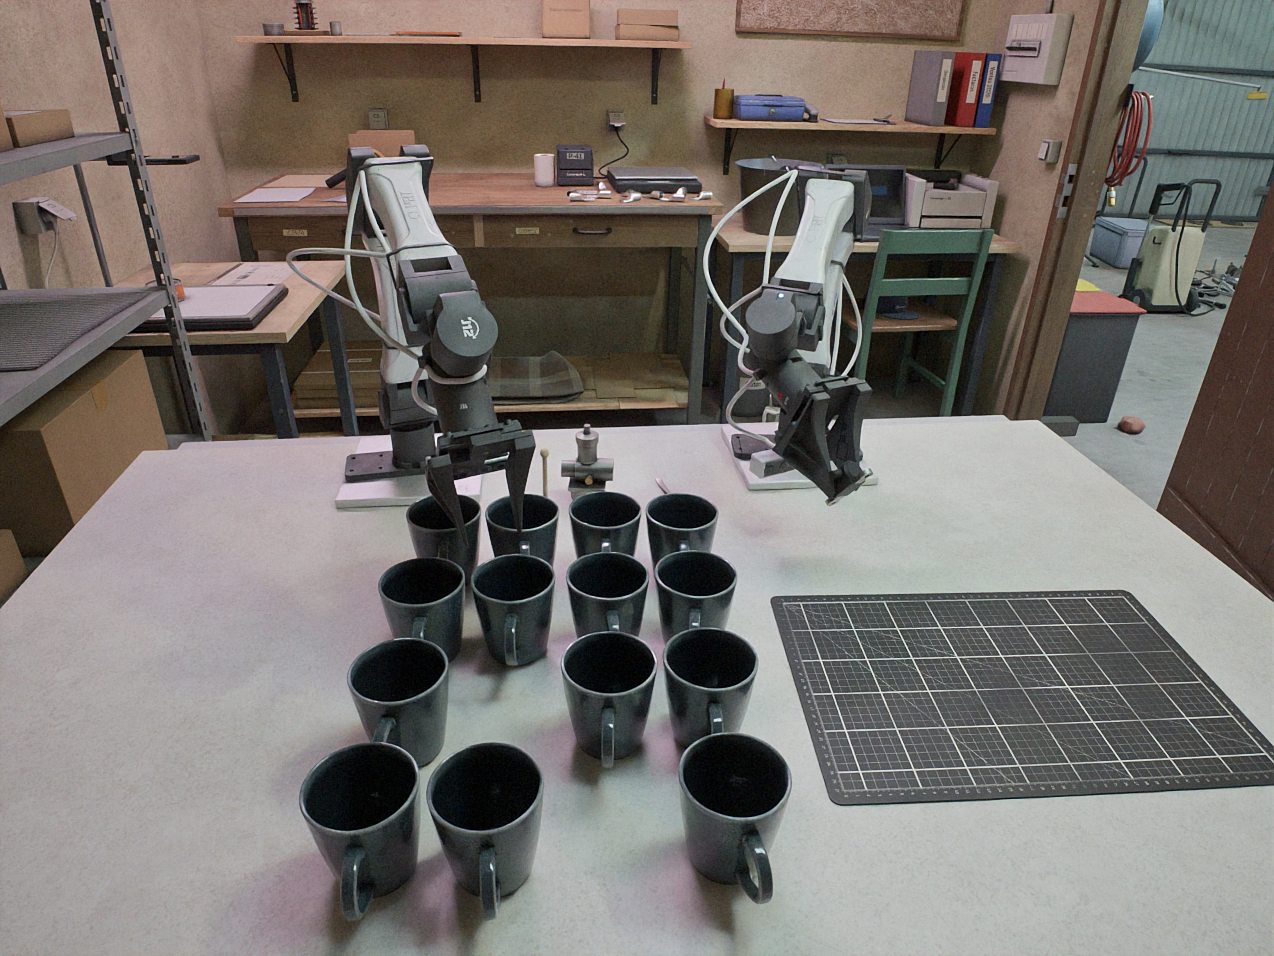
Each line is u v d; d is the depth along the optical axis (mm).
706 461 1263
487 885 539
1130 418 3300
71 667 819
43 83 1910
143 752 725
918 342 3658
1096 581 999
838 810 690
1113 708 800
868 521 1115
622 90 3084
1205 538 2026
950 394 3141
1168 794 708
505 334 3491
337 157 3081
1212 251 6590
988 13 3090
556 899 612
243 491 1148
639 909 606
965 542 1073
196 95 2791
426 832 661
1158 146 7520
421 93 3010
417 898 609
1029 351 3042
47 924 577
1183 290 4799
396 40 2701
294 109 2985
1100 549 1064
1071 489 1209
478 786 639
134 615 897
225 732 750
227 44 2858
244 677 816
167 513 1091
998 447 1332
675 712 722
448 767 614
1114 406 3554
